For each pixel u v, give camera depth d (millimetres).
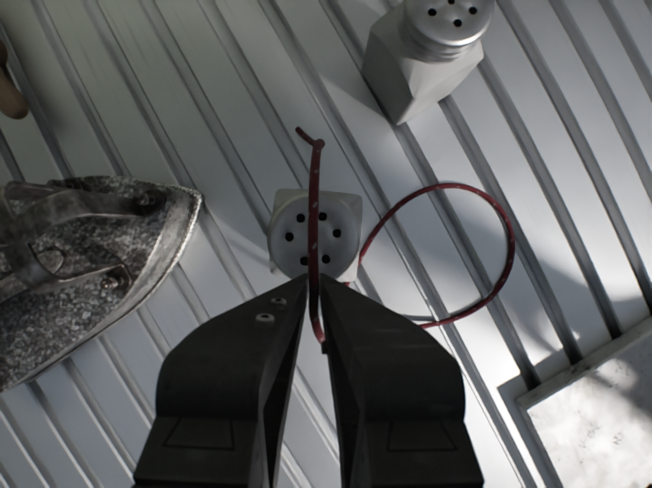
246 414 69
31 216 143
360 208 194
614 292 257
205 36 249
